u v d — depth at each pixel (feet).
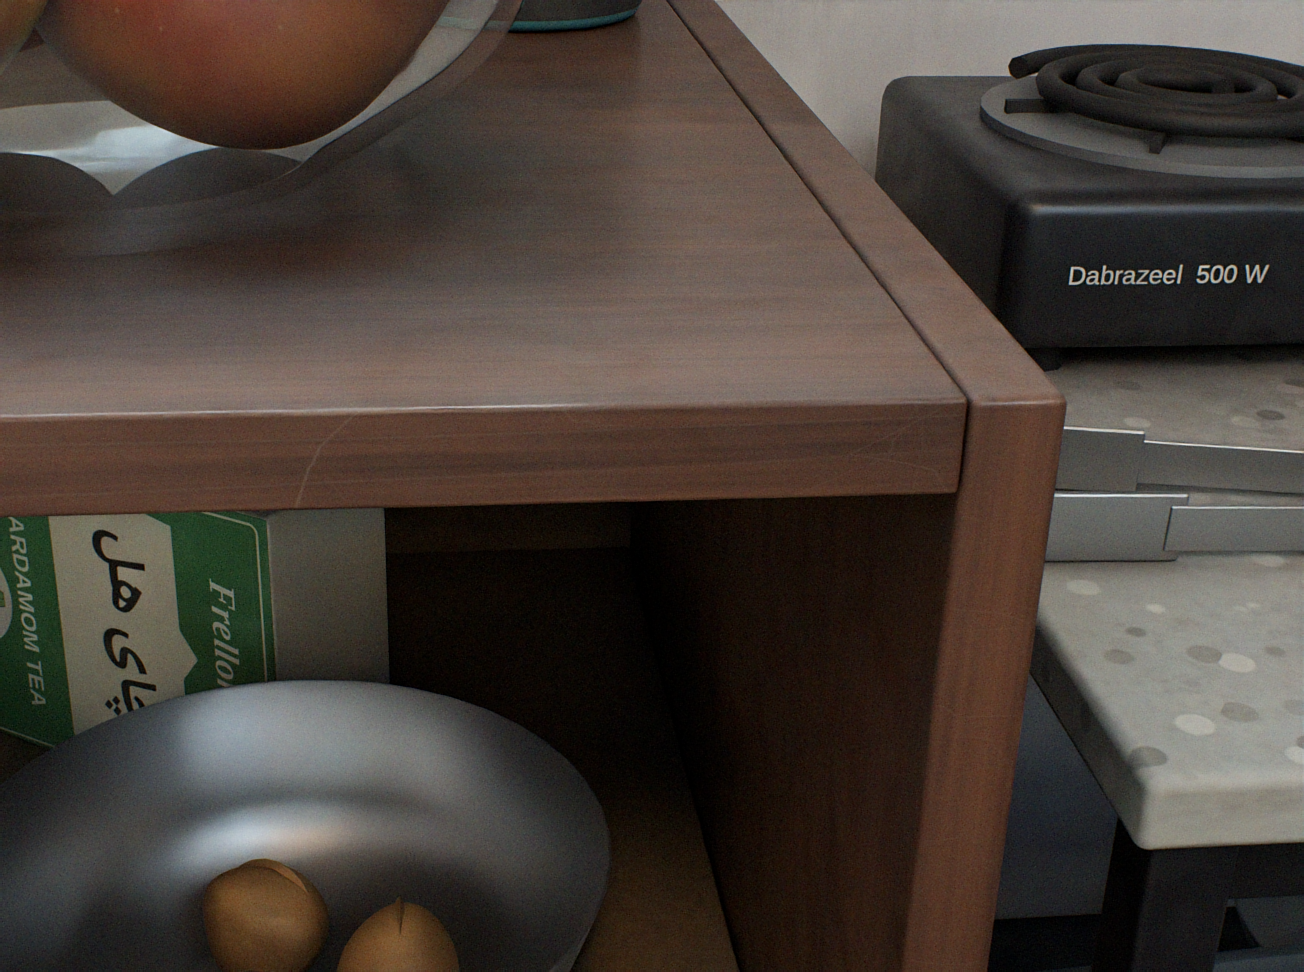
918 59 2.157
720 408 0.883
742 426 0.888
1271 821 1.091
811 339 0.966
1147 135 1.713
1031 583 0.946
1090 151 1.670
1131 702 1.149
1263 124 1.658
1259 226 1.602
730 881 1.617
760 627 1.448
